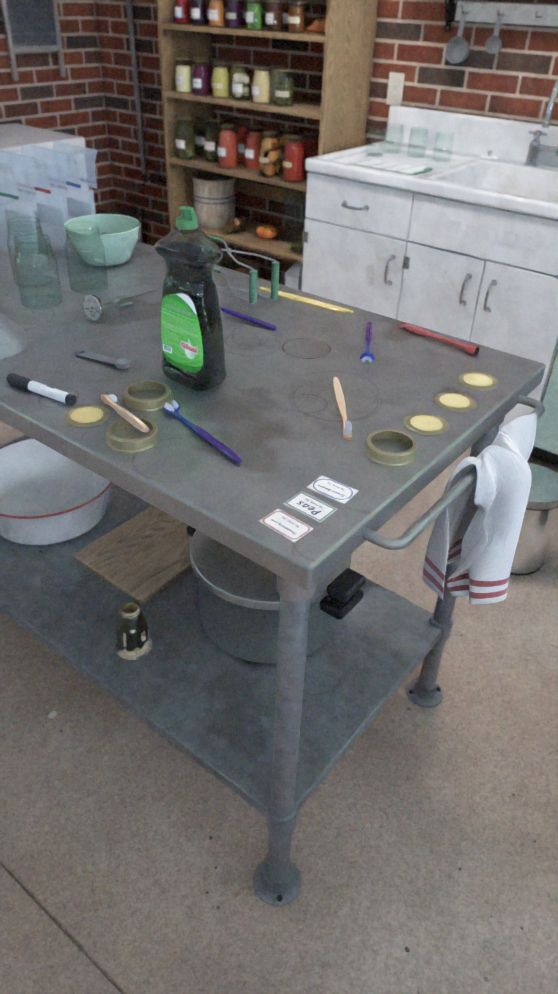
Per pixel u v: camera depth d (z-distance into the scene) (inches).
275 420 42.08
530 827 59.19
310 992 49.00
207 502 35.24
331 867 56.00
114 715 66.92
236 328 53.11
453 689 70.65
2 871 54.97
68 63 145.53
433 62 109.43
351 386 45.97
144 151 154.11
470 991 49.34
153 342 50.60
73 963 49.99
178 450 39.06
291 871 55.43
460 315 100.06
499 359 50.06
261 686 57.72
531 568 84.47
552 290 90.58
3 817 58.49
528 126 103.88
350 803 60.44
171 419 41.79
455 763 63.88
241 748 52.98
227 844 57.24
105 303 53.98
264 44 125.67
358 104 116.38
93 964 49.99
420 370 48.21
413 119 113.84
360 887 54.82
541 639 76.49
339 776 62.47
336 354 49.90
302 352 50.00
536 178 102.79
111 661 59.35
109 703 68.01
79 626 62.44
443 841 57.99
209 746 53.04
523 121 105.25
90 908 52.98
